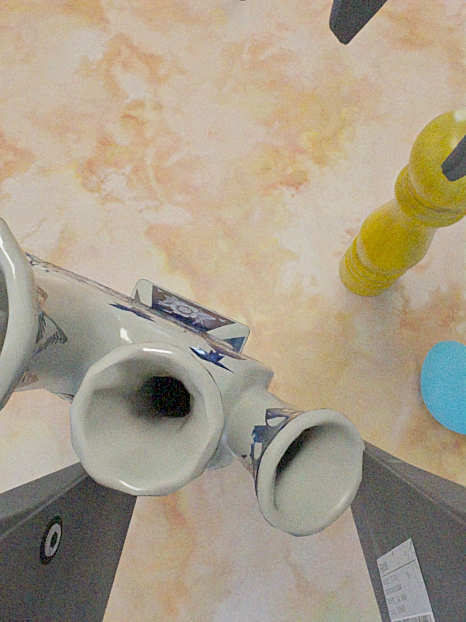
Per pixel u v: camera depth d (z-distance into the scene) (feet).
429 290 1.337
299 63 1.558
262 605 1.121
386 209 0.983
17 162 1.459
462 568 0.221
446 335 1.300
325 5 1.624
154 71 1.552
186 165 1.455
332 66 1.554
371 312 1.320
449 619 0.237
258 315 1.319
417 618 0.276
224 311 1.323
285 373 1.273
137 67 1.557
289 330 1.306
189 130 1.489
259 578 1.137
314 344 1.295
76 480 0.289
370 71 1.547
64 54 1.572
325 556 1.149
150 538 1.162
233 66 1.557
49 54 1.572
